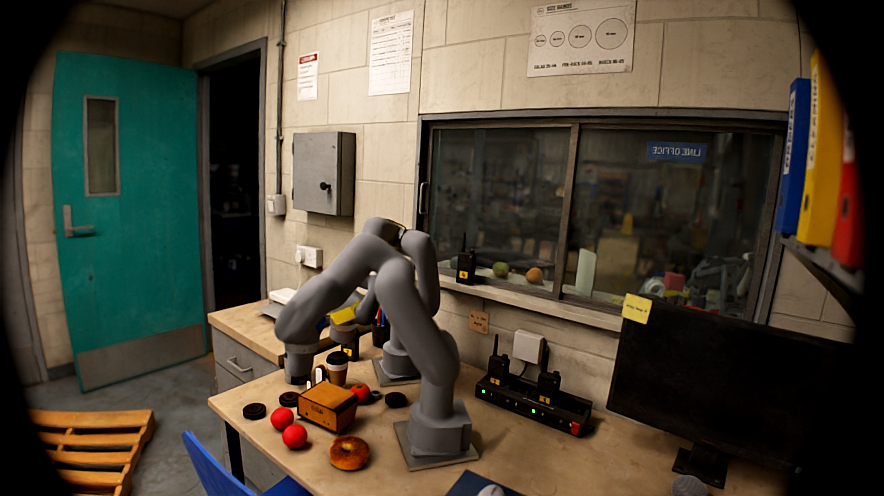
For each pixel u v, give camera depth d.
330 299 0.779
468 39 1.212
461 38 1.226
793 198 0.670
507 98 1.161
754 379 0.720
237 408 0.989
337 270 0.807
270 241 2.003
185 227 2.435
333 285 0.789
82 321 1.985
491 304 1.276
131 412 1.783
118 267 2.126
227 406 0.992
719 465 0.825
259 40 1.875
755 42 0.777
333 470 0.806
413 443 0.884
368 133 1.510
